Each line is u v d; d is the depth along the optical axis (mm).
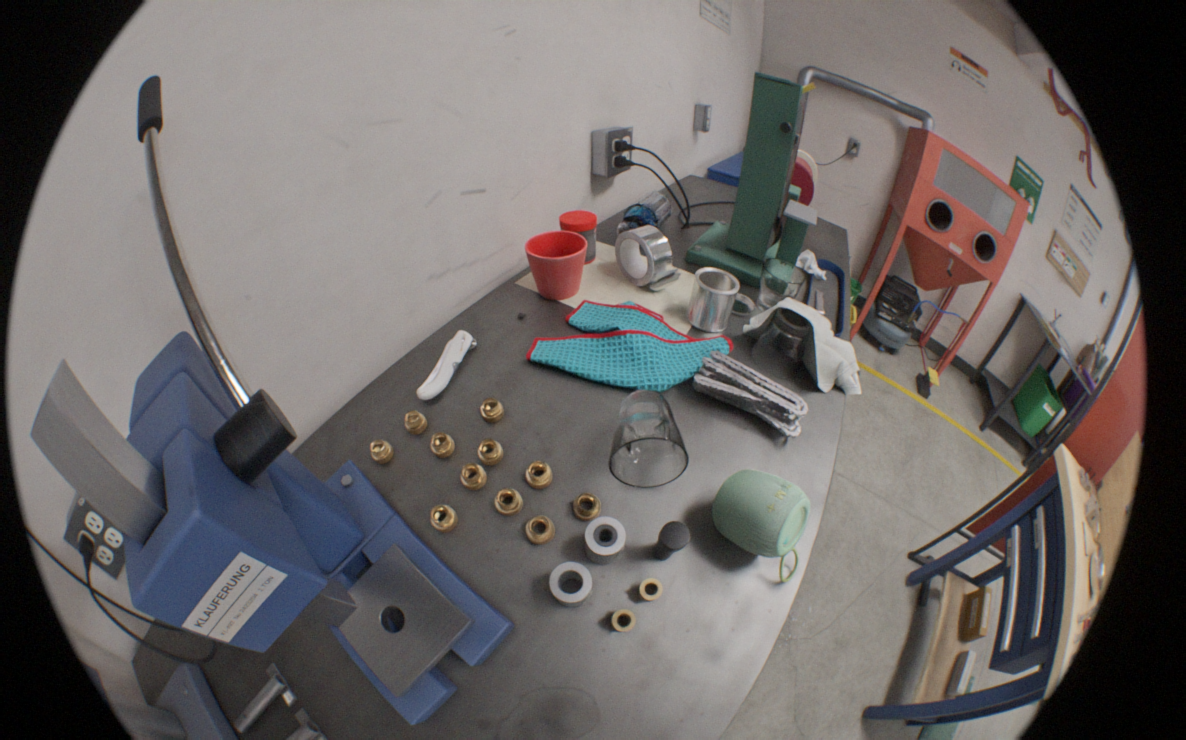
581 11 446
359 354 481
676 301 622
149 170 71
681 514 364
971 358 1492
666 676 248
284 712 169
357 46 238
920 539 951
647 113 807
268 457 129
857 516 1097
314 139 275
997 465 1054
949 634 485
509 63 424
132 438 78
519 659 264
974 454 1154
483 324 590
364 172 356
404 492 385
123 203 95
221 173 197
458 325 591
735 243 656
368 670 216
